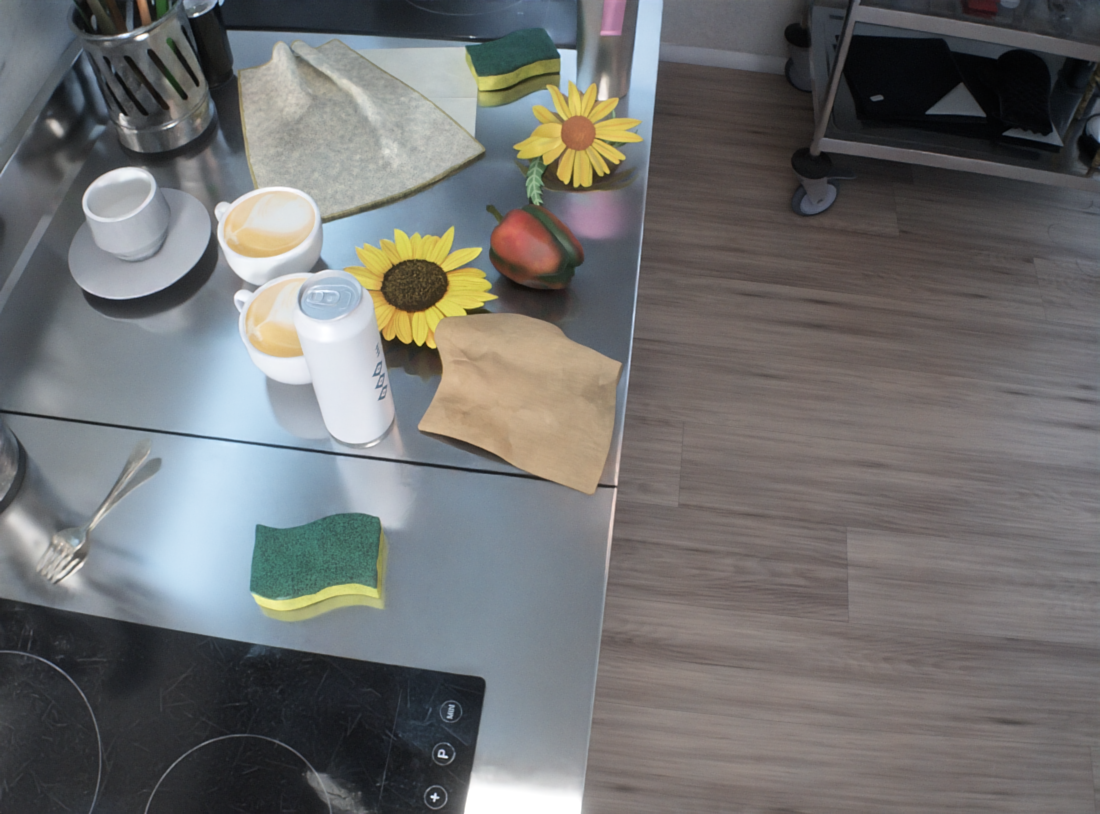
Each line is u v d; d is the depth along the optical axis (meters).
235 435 0.904
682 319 2.088
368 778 0.730
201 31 1.109
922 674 1.660
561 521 0.857
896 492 1.860
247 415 0.916
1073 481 1.873
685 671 1.668
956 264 2.187
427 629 0.802
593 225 1.050
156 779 0.725
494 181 1.087
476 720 0.756
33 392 0.930
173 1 1.054
